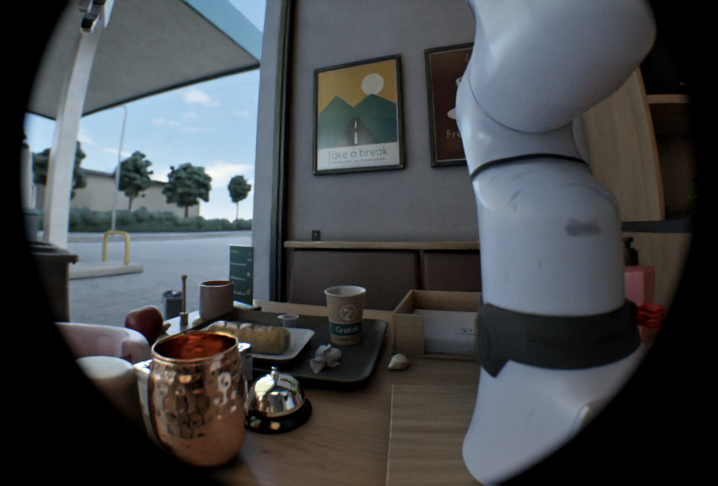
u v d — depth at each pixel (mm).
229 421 214
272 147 1470
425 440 244
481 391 221
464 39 1255
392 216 1235
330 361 436
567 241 183
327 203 1334
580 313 174
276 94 1452
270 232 1344
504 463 172
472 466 195
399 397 321
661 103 657
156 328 489
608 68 149
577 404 153
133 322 467
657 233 632
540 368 178
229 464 221
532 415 171
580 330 168
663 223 606
